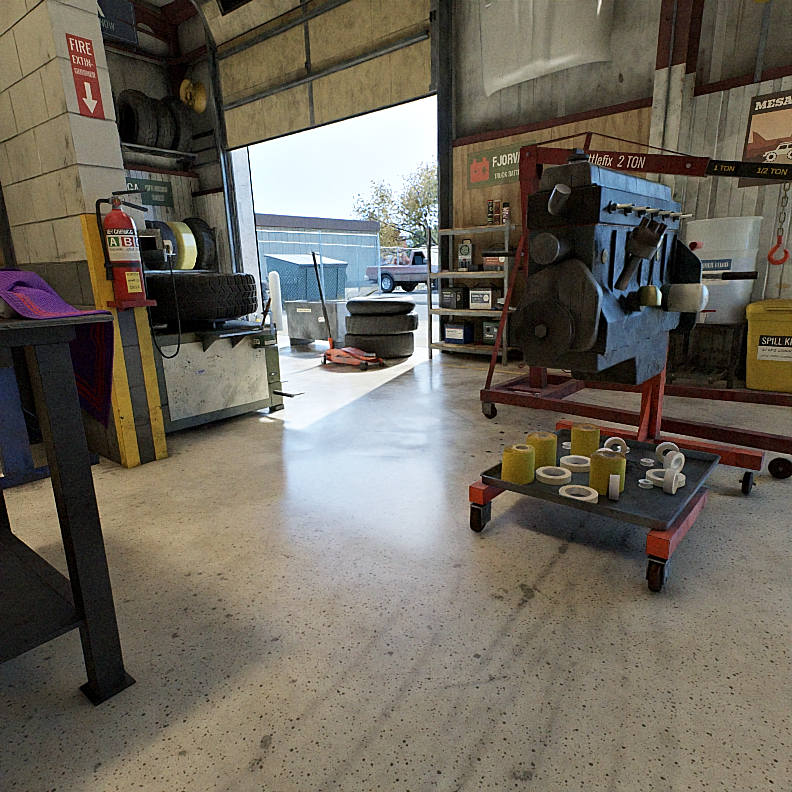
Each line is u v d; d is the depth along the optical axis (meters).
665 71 4.061
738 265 3.835
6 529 1.698
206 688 1.282
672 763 1.065
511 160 5.241
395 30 5.679
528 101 5.190
